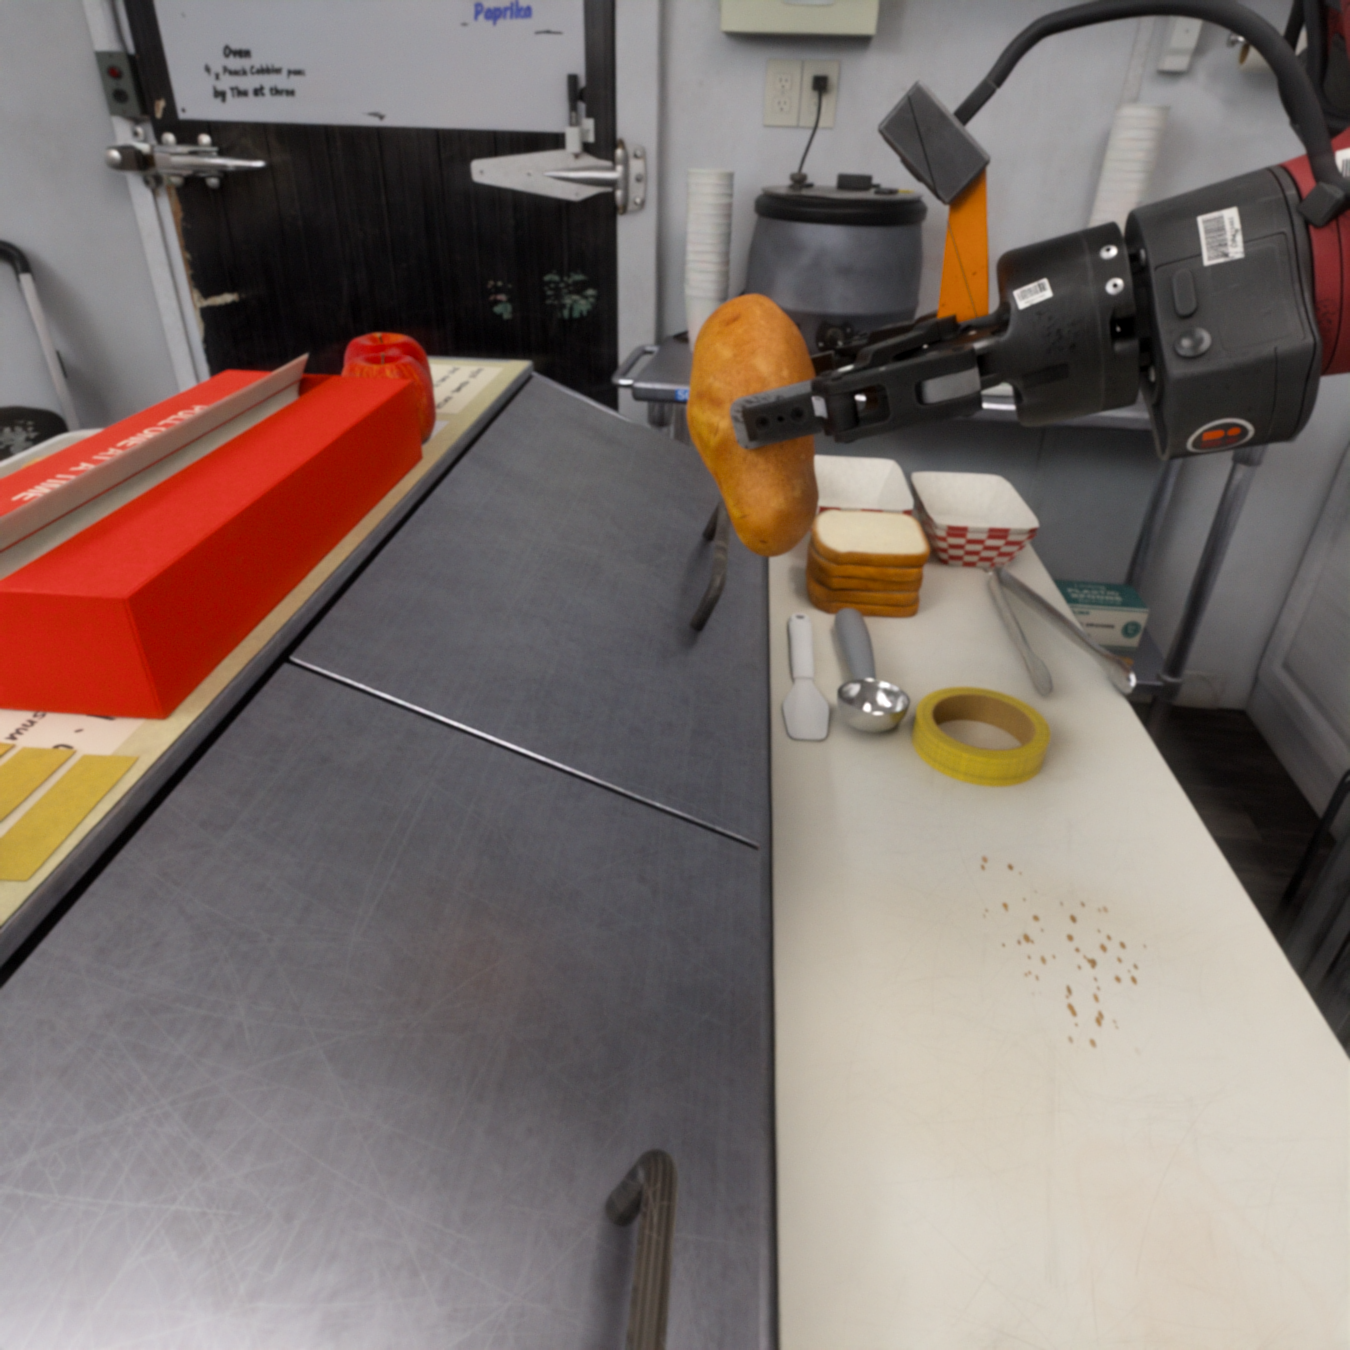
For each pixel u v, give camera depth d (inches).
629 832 19.94
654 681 25.17
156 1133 11.73
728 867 20.40
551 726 21.71
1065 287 14.44
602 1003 16.15
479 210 78.80
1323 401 79.06
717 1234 13.75
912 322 17.03
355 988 14.42
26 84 76.22
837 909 21.94
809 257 65.07
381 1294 11.38
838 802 25.36
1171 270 13.83
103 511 19.81
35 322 81.01
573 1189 13.38
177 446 21.92
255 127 77.84
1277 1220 15.96
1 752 15.67
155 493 19.43
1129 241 15.34
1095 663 32.28
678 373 69.99
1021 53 14.37
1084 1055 18.69
